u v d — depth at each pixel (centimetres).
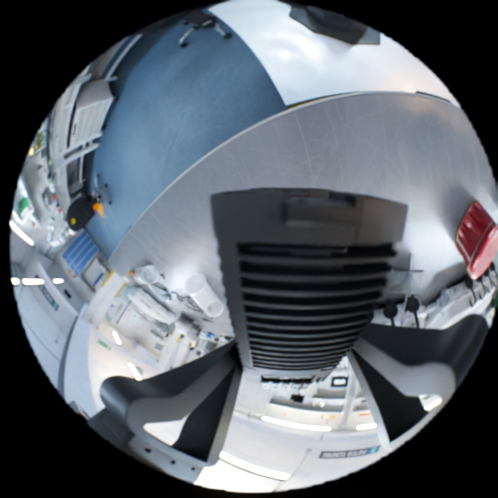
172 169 110.4
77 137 45.4
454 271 11.4
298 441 89.3
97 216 234.5
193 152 96.3
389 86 8.8
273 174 15.1
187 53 34.1
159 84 53.8
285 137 12.1
